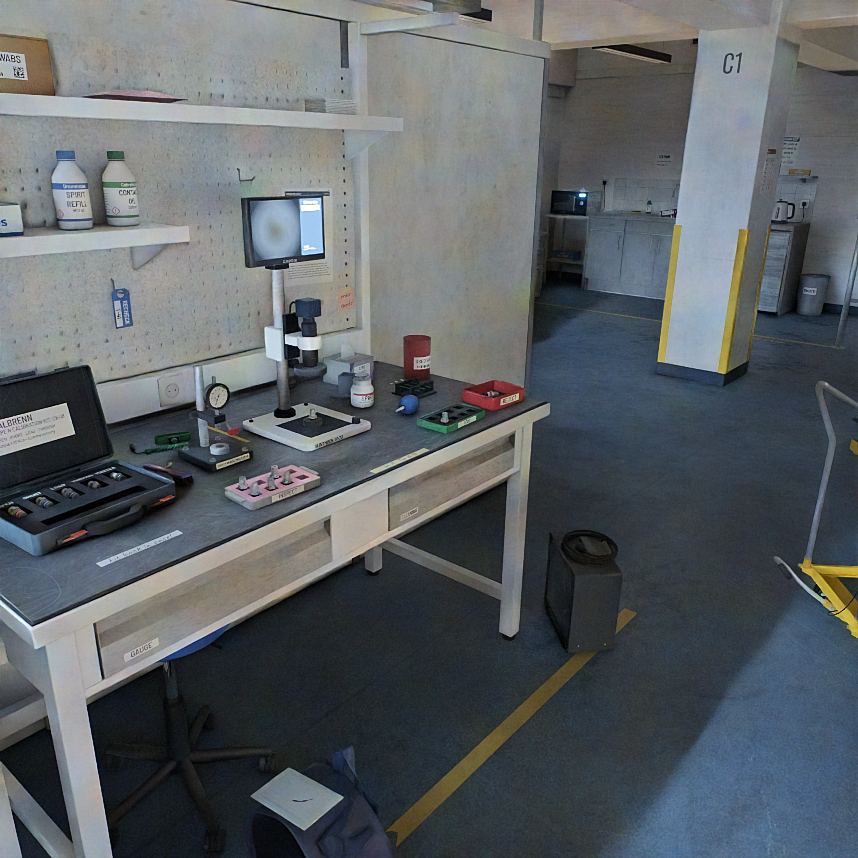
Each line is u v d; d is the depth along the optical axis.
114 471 1.684
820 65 6.675
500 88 3.055
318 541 1.727
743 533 3.346
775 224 7.814
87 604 1.262
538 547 3.203
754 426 4.678
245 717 2.220
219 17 2.058
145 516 1.554
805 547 3.233
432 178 2.868
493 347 3.451
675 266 5.460
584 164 9.509
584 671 2.438
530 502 3.616
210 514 1.566
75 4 1.775
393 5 1.901
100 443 1.712
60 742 1.342
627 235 8.780
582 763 2.069
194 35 2.015
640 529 3.369
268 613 2.721
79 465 1.667
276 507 1.601
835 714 2.264
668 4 4.081
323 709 2.257
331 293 2.546
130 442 1.945
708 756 2.099
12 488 1.549
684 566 3.070
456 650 2.532
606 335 6.990
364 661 2.472
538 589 2.894
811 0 4.635
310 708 2.260
